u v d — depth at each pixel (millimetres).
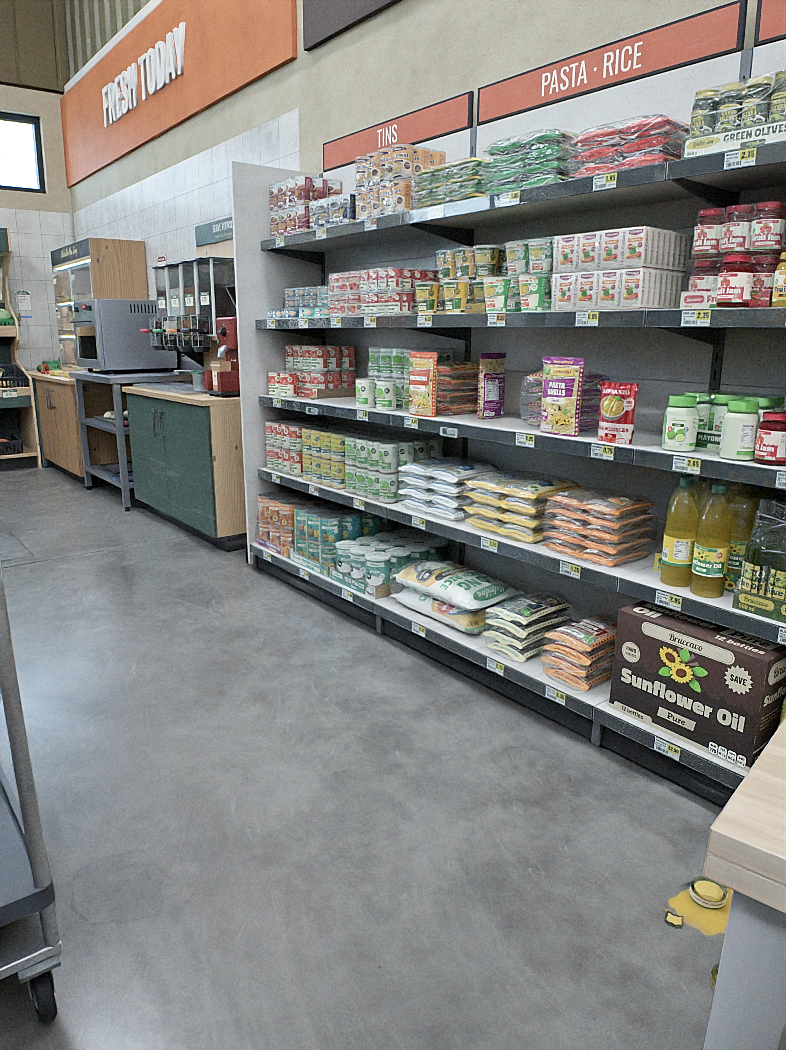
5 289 6200
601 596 2436
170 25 4346
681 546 1793
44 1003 1142
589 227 2242
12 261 6282
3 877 1168
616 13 2118
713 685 1693
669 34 1935
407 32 2815
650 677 1832
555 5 2275
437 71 2725
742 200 1864
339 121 3243
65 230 6494
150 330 4314
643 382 2184
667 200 2009
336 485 2951
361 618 2866
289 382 3193
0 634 1010
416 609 2596
